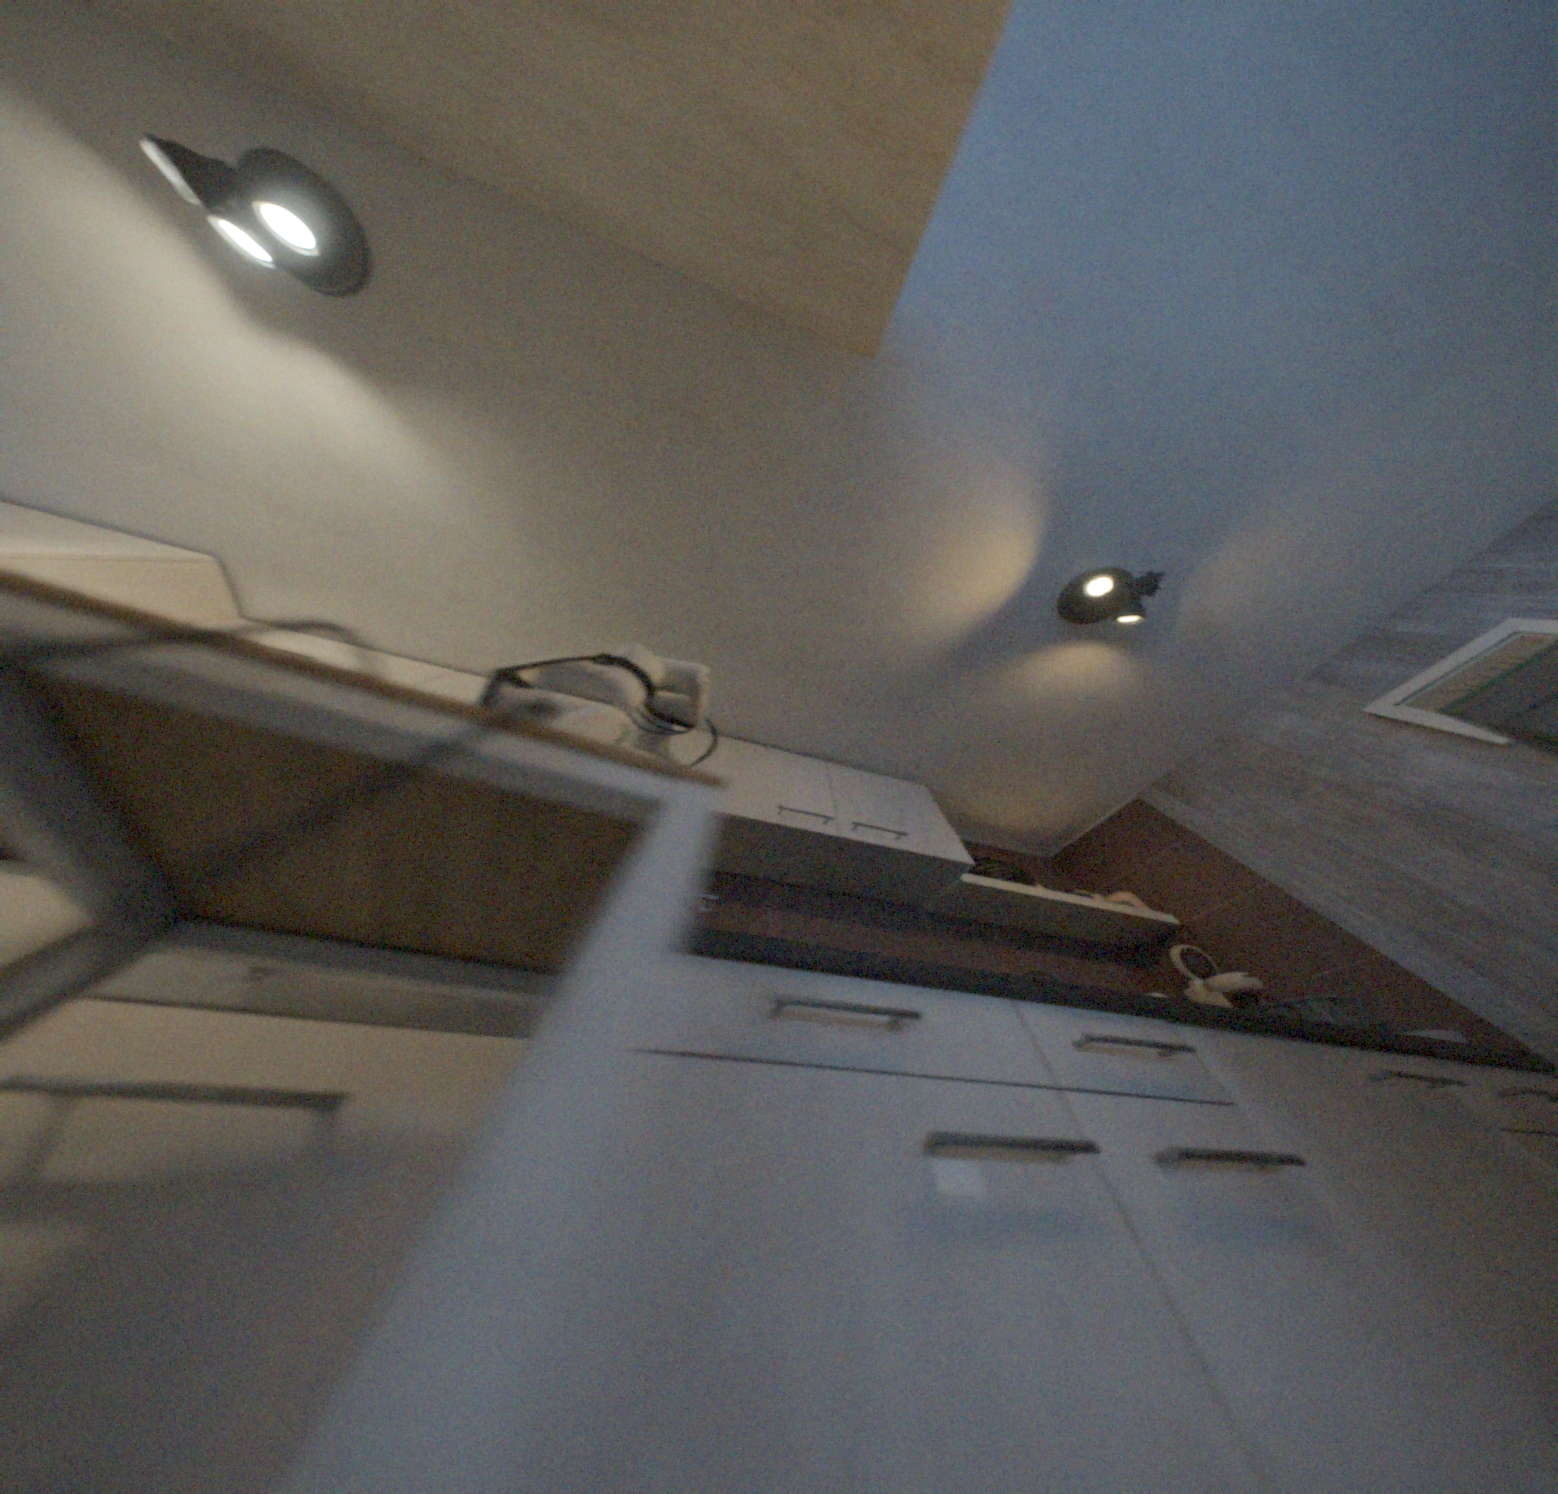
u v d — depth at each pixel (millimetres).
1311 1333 365
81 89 743
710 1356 265
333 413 1032
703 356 964
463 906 298
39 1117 271
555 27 498
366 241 854
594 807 196
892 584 1295
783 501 1151
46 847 218
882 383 993
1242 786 1534
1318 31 704
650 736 823
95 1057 301
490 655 1456
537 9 486
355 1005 372
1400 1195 510
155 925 289
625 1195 317
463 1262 65
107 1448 195
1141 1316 342
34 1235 235
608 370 979
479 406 1022
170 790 222
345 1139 301
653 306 912
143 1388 208
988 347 952
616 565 1261
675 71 503
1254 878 1401
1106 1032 604
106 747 203
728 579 1287
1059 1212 390
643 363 972
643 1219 309
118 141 778
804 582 1292
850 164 544
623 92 548
